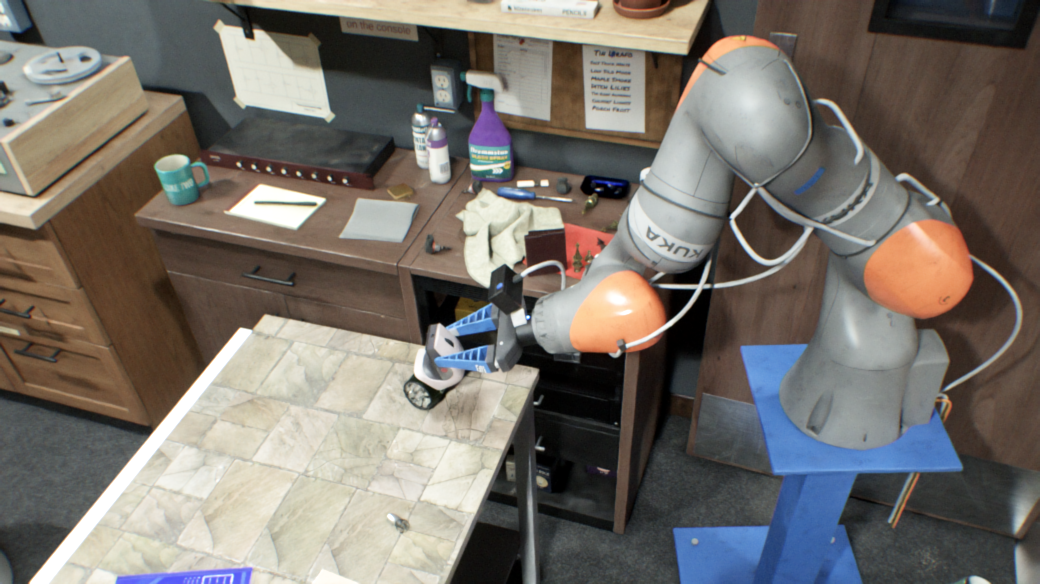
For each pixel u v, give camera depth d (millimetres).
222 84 2307
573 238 1929
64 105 2018
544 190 2076
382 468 1498
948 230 1265
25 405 2740
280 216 2020
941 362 1494
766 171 1062
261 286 2127
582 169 2128
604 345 1360
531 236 1759
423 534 1398
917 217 1230
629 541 2306
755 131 1033
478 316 1485
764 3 1567
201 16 2177
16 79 2119
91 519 1444
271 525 1420
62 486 2501
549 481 2327
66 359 2417
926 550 2257
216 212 2053
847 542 2267
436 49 2021
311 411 1600
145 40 2288
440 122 2167
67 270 2104
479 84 1944
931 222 1244
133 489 1482
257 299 2167
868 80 1595
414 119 2073
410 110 2171
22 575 2290
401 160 2194
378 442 1541
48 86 2086
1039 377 1899
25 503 2461
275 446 1542
